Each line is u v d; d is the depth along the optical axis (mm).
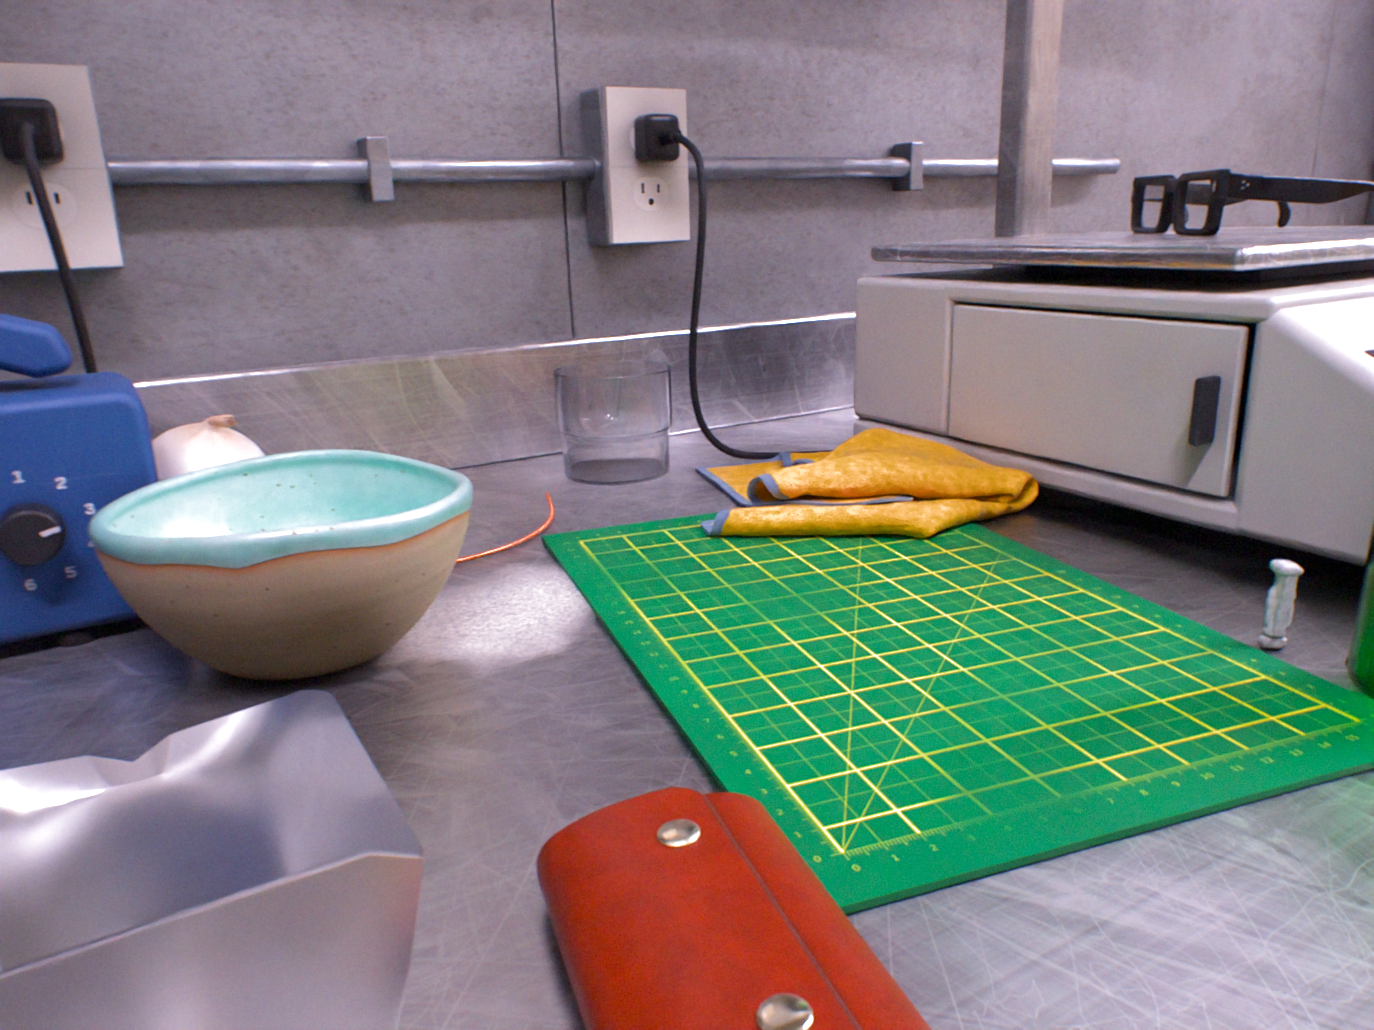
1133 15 1087
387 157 702
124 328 667
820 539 567
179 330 684
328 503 503
